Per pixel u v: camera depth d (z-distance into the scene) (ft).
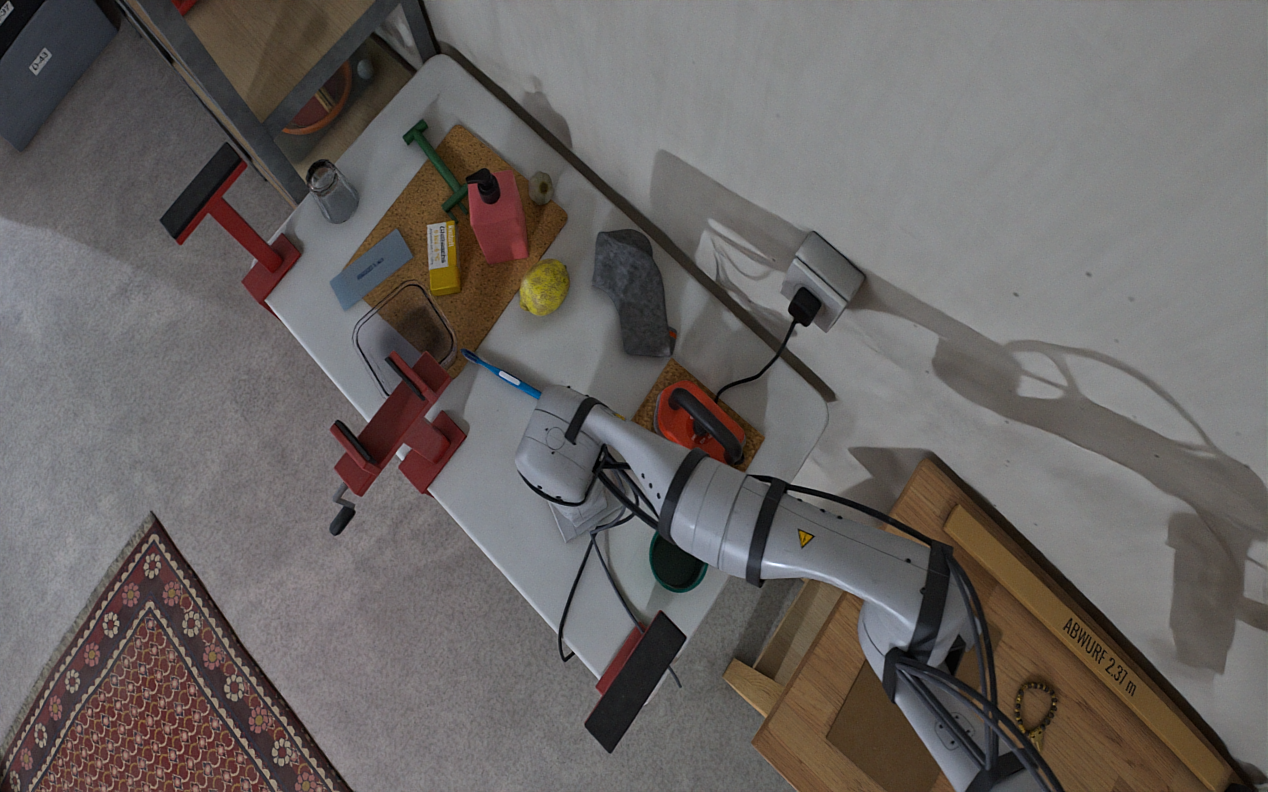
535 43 3.328
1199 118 1.249
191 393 6.175
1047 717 2.874
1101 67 1.363
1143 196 1.489
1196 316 1.577
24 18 6.089
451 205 3.769
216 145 6.859
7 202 6.778
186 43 2.809
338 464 2.826
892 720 2.891
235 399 6.157
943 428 2.995
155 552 5.781
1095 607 3.000
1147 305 1.688
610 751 2.407
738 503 2.110
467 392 3.562
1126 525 2.401
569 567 3.335
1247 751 2.647
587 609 3.285
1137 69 1.297
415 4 3.916
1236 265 1.387
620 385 3.564
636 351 3.538
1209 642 2.423
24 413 6.139
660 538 3.266
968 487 3.191
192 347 6.291
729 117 2.581
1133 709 2.849
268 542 5.828
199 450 6.037
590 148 3.731
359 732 5.437
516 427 3.513
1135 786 2.788
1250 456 1.695
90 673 5.501
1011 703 2.905
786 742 2.886
